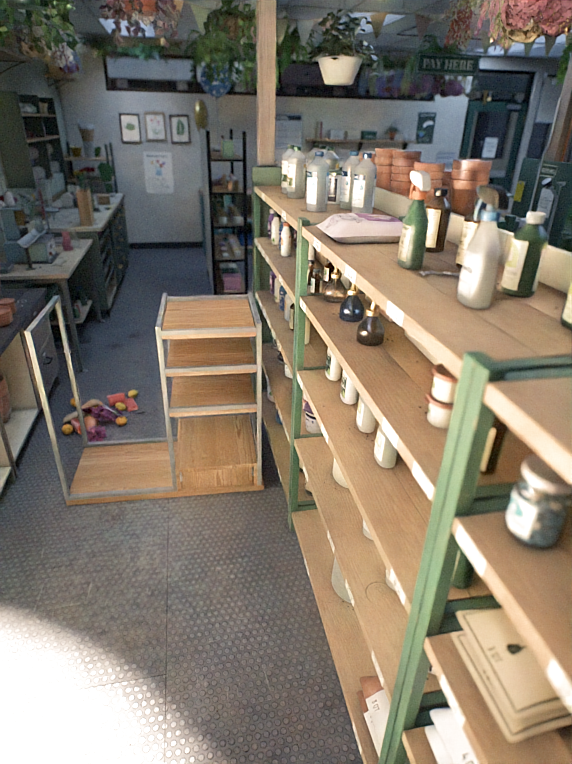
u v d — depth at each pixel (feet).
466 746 3.277
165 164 23.681
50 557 7.510
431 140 25.549
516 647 2.834
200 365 7.711
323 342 7.914
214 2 14.696
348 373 4.479
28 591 6.966
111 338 14.982
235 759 5.191
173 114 22.791
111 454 9.636
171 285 19.863
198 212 24.983
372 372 4.354
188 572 7.317
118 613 6.688
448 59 16.345
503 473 3.128
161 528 8.090
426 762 3.597
